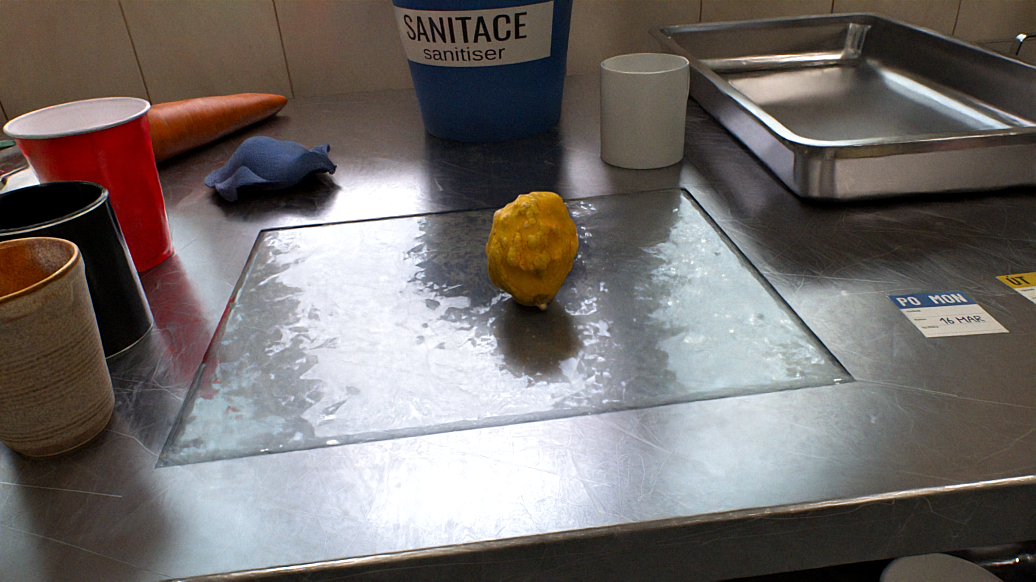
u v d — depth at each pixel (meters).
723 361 0.427
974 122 0.761
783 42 1.007
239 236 0.620
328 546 0.323
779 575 0.598
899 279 0.498
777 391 0.400
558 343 0.452
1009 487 0.335
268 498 0.350
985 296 0.473
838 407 0.386
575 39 1.127
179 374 0.445
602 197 0.651
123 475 0.370
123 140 0.522
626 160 0.706
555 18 0.757
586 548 0.325
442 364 0.439
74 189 0.477
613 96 0.685
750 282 0.505
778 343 0.440
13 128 0.527
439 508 0.339
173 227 0.644
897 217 0.582
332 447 0.380
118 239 0.460
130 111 0.574
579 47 1.134
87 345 0.376
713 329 0.457
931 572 0.797
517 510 0.335
